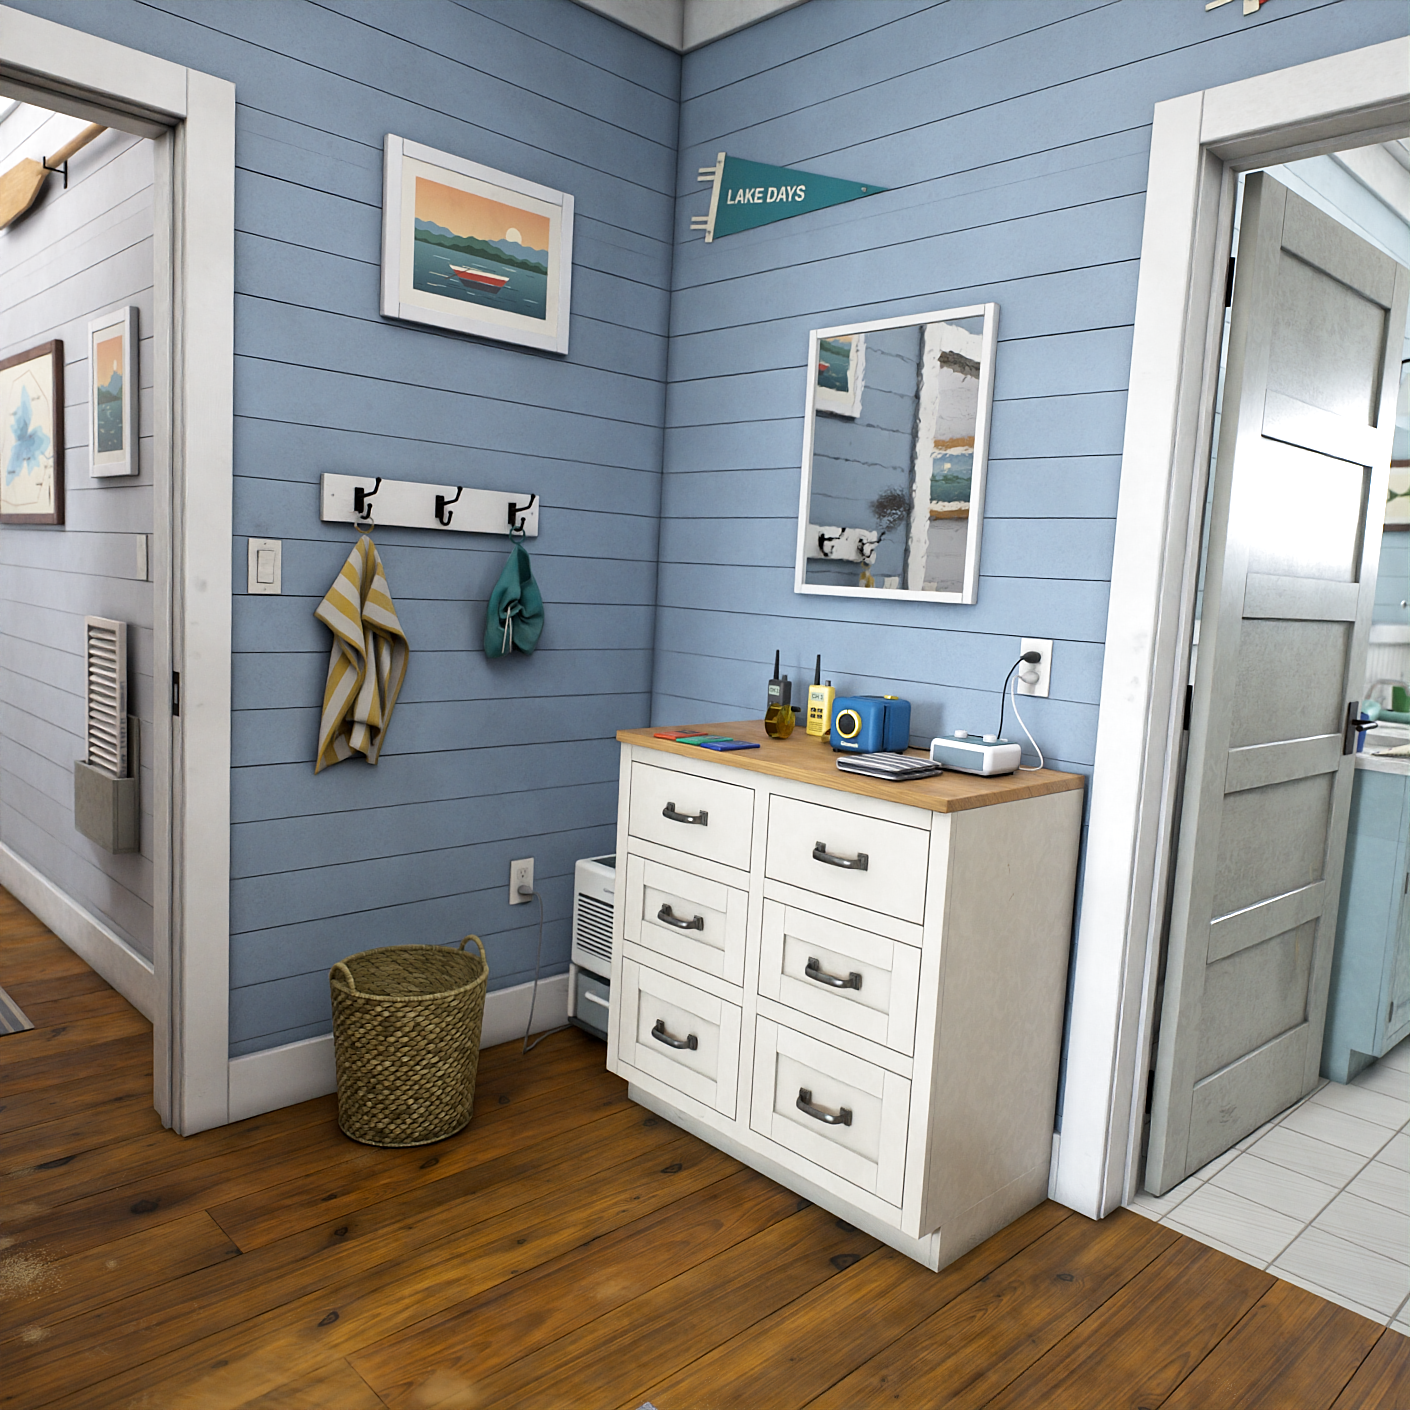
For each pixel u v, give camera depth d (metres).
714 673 2.990
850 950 2.073
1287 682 2.495
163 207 2.219
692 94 2.968
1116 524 2.162
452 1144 2.407
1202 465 2.150
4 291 3.787
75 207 3.204
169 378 2.240
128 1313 1.824
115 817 2.963
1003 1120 2.152
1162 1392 1.769
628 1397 1.697
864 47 2.566
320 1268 1.965
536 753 2.921
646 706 3.167
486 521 2.716
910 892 1.972
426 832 2.721
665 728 2.575
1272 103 1.933
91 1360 1.715
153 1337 1.772
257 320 2.309
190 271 2.191
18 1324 1.785
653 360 3.042
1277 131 1.947
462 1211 2.161
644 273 2.986
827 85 2.646
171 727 2.319
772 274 2.791
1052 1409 1.719
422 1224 2.111
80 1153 2.296
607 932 2.849
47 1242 1.997
